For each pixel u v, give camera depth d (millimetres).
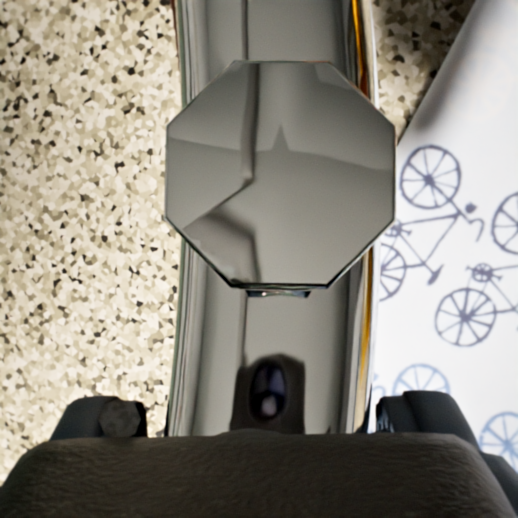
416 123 252
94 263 302
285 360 94
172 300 297
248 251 81
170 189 81
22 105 300
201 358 95
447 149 249
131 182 295
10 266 311
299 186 81
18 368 316
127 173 294
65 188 301
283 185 81
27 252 308
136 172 294
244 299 94
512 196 250
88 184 299
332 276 80
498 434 261
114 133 294
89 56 292
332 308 94
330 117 81
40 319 311
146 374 304
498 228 252
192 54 99
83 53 292
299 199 81
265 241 81
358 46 98
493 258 254
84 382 310
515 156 248
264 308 94
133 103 290
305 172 81
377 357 267
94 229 301
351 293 95
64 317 309
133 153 293
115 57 289
